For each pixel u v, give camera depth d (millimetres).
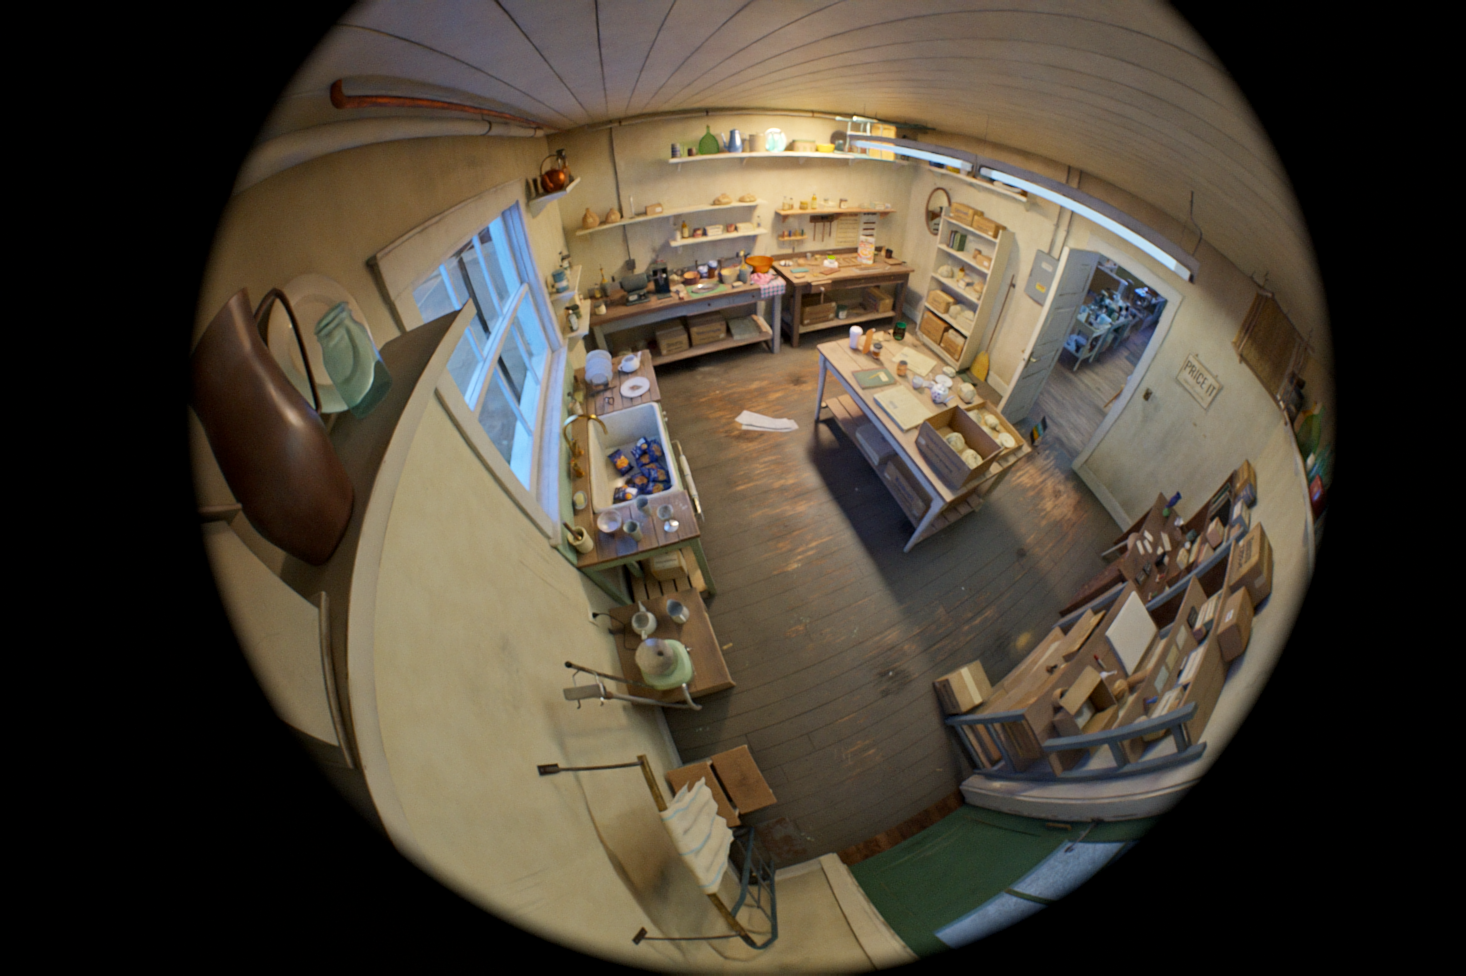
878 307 4468
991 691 1352
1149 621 883
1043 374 2837
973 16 249
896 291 4992
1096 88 274
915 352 2786
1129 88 180
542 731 548
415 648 324
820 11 380
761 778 1144
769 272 3724
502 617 683
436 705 285
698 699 1644
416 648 326
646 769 518
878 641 1898
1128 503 2113
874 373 2553
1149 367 1778
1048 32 184
